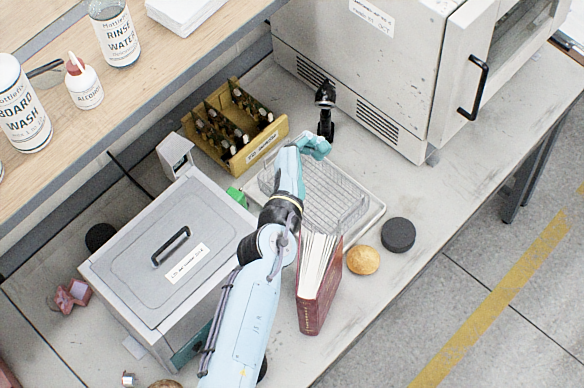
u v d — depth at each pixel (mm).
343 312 1695
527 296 2640
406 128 1758
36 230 1817
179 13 1476
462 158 1877
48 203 1809
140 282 1487
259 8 1530
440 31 1413
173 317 1457
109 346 1673
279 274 1151
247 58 2048
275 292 1134
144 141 1930
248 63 2039
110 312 1713
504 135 1905
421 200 1824
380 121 1823
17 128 1304
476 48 1483
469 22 1370
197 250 1516
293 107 1969
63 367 1651
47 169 1363
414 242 1771
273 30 1899
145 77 1456
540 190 2845
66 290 1697
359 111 1868
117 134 1413
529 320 2596
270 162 1865
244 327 1084
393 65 1614
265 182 1846
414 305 2644
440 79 1530
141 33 1512
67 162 1368
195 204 1567
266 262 1144
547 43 2049
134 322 1454
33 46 1512
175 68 1463
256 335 1089
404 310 2637
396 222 1763
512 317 2605
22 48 1512
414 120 1708
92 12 1379
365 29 1595
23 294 1741
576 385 2473
